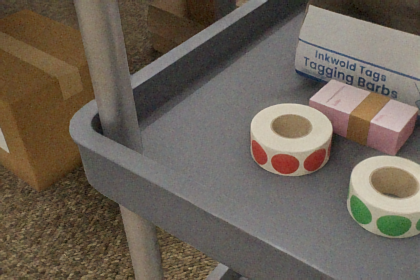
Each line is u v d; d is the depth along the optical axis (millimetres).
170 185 295
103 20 293
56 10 1754
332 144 374
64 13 1731
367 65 398
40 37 1103
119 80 319
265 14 503
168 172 304
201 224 296
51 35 1108
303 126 369
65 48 1057
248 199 334
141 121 401
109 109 329
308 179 346
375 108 369
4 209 1004
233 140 383
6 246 929
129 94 332
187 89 437
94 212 986
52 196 1027
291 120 371
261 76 453
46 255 908
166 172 304
